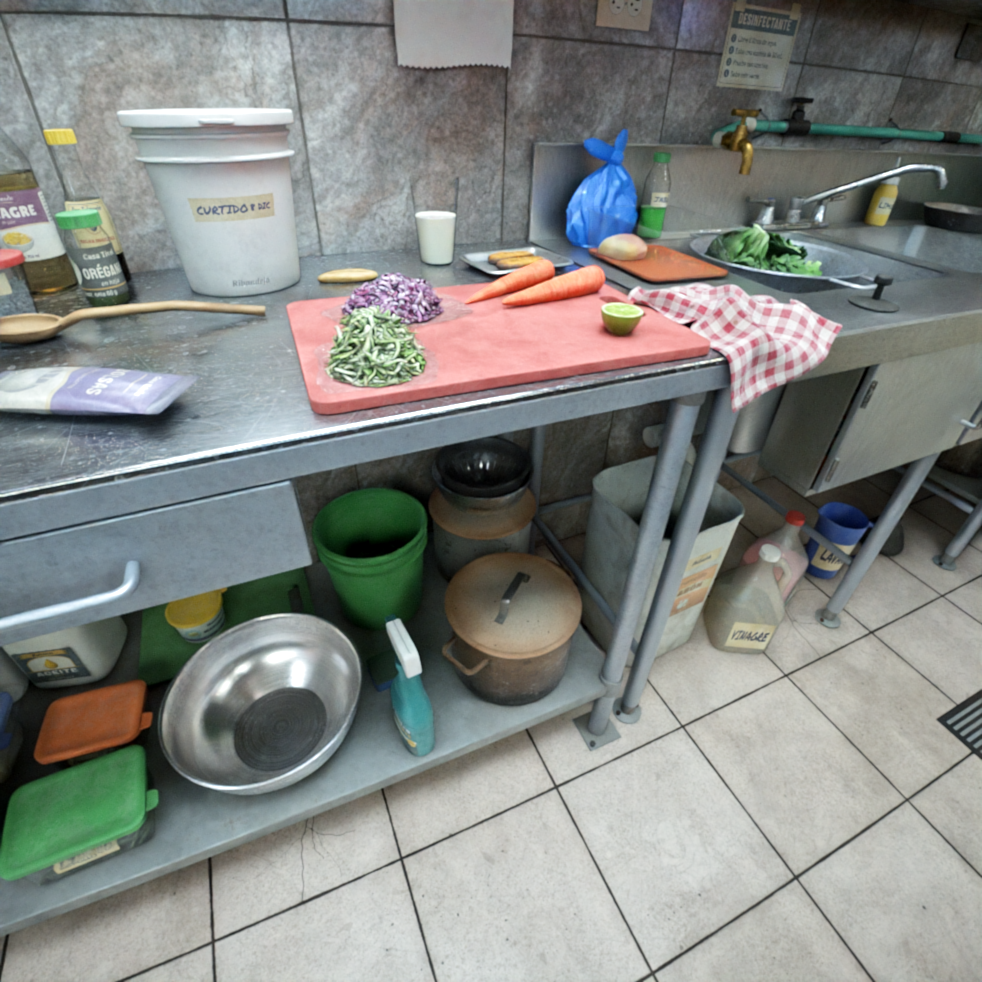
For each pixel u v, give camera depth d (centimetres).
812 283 89.7
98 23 66.4
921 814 103.9
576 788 107.6
